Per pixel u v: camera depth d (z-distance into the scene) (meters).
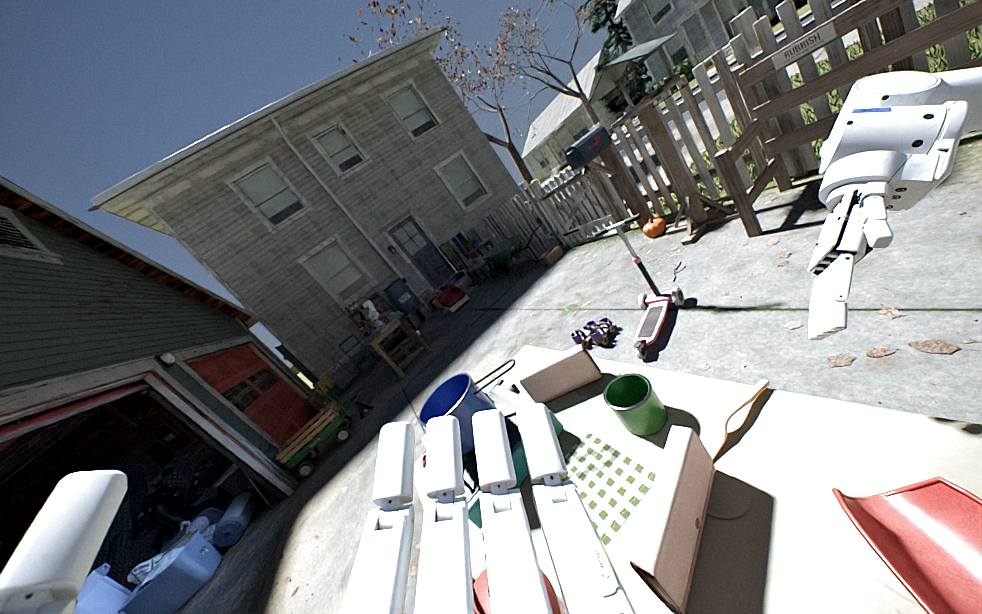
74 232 3.313
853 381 0.930
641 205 2.959
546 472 0.103
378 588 0.074
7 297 2.121
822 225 1.548
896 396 0.829
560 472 0.104
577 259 3.703
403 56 7.251
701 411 0.479
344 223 7.025
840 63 1.542
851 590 0.251
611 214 3.369
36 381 1.899
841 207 0.320
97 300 2.972
